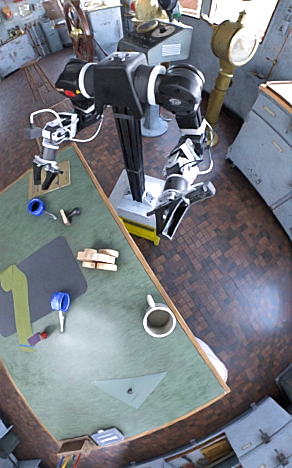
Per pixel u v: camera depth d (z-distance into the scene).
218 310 1.285
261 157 1.182
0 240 0.555
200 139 0.445
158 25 0.685
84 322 0.487
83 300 0.504
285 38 0.603
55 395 0.418
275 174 1.149
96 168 1.610
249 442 0.660
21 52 2.227
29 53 2.377
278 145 0.964
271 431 0.644
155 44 0.701
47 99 2.021
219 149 1.657
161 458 0.841
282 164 1.032
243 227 1.445
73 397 0.420
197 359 0.455
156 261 1.389
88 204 0.579
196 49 1.370
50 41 2.405
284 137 0.891
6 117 1.996
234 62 0.755
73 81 0.302
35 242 0.550
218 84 1.021
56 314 0.492
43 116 1.883
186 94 0.278
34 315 0.488
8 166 1.687
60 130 0.411
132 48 0.796
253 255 1.384
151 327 0.440
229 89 1.505
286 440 0.507
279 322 1.231
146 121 1.616
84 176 0.608
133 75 0.273
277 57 0.776
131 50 0.819
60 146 1.711
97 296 0.507
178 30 0.635
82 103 0.418
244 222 1.456
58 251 0.539
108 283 0.516
